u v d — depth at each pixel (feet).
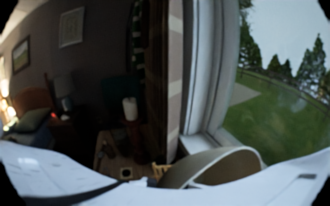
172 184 0.219
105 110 3.762
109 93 3.313
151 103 1.116
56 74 2.259
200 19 0.604
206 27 0.650
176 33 0.512
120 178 0.914
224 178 0.462
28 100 1.470
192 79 0.818
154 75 0.839
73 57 2.431
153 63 0.795
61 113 2.276
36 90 1.714
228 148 0.283
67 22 1.704
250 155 0.319
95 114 3.625
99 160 1.073
